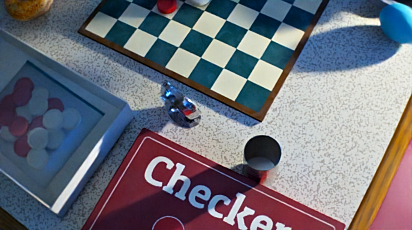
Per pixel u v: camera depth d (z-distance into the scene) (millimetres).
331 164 657
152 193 616
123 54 746
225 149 675
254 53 731
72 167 672
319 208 632
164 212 604
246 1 774
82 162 674
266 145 624
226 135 684
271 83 708
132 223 600
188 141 683
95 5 796
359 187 641
